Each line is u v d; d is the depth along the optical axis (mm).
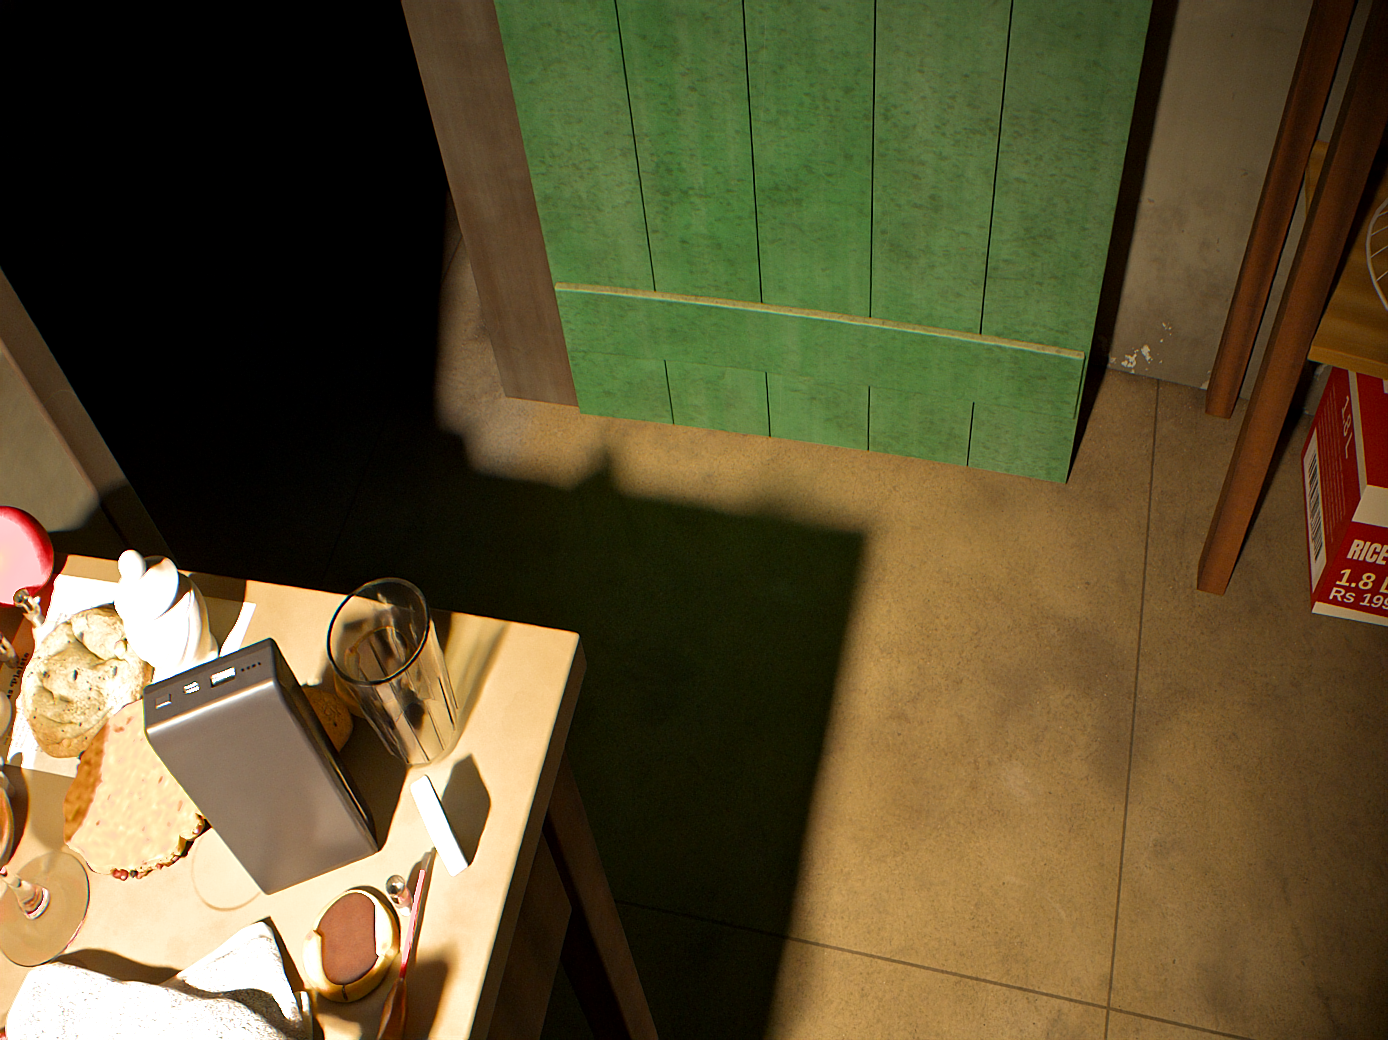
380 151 2130
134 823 685
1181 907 1643
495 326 1799
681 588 1799
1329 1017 1595
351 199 2087
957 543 1831
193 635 699
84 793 692
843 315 1660
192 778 579
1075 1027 1586
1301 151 1528
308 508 1850
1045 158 1418
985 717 1733
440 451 1886
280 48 2243
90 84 1989
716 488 1861
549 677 735
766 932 1623
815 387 1781
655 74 1401
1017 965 1613
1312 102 1470
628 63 1393
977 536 1836
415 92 2187
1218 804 1694
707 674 1750
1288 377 1464
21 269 1924
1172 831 1679
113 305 2008
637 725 1722
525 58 1402
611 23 1353
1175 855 1668
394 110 2169
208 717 554
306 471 1875
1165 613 1797
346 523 1840
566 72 1412
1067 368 1659
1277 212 1609
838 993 1597
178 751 561
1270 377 1471
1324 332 1427
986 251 1542
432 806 657
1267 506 1869
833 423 1834
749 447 1888
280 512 1848
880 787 1694
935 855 1662
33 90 1864
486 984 679
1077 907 1640
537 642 743
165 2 2128
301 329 1979
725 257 1612
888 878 1650
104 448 877
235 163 2127
